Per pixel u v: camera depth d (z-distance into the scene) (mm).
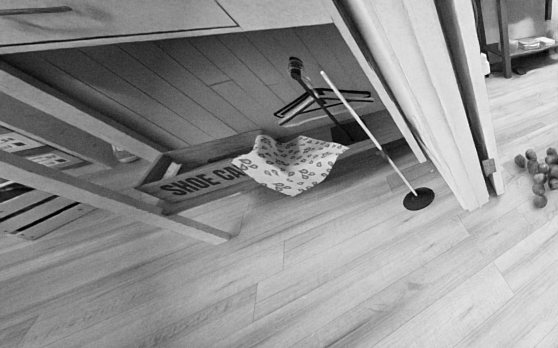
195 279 791
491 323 700
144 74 757
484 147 874
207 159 900
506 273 814
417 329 687
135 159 1254
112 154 1250
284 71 958
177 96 826
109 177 1165
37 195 891
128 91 758
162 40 739
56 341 659
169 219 755
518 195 1092
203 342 660
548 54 2856
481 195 993
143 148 821
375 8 399
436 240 910
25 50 463
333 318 707
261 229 942
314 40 957
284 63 943
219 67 845
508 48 2013
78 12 472
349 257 855
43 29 461
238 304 734
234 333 676
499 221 980
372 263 838
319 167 947
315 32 944
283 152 979
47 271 808
